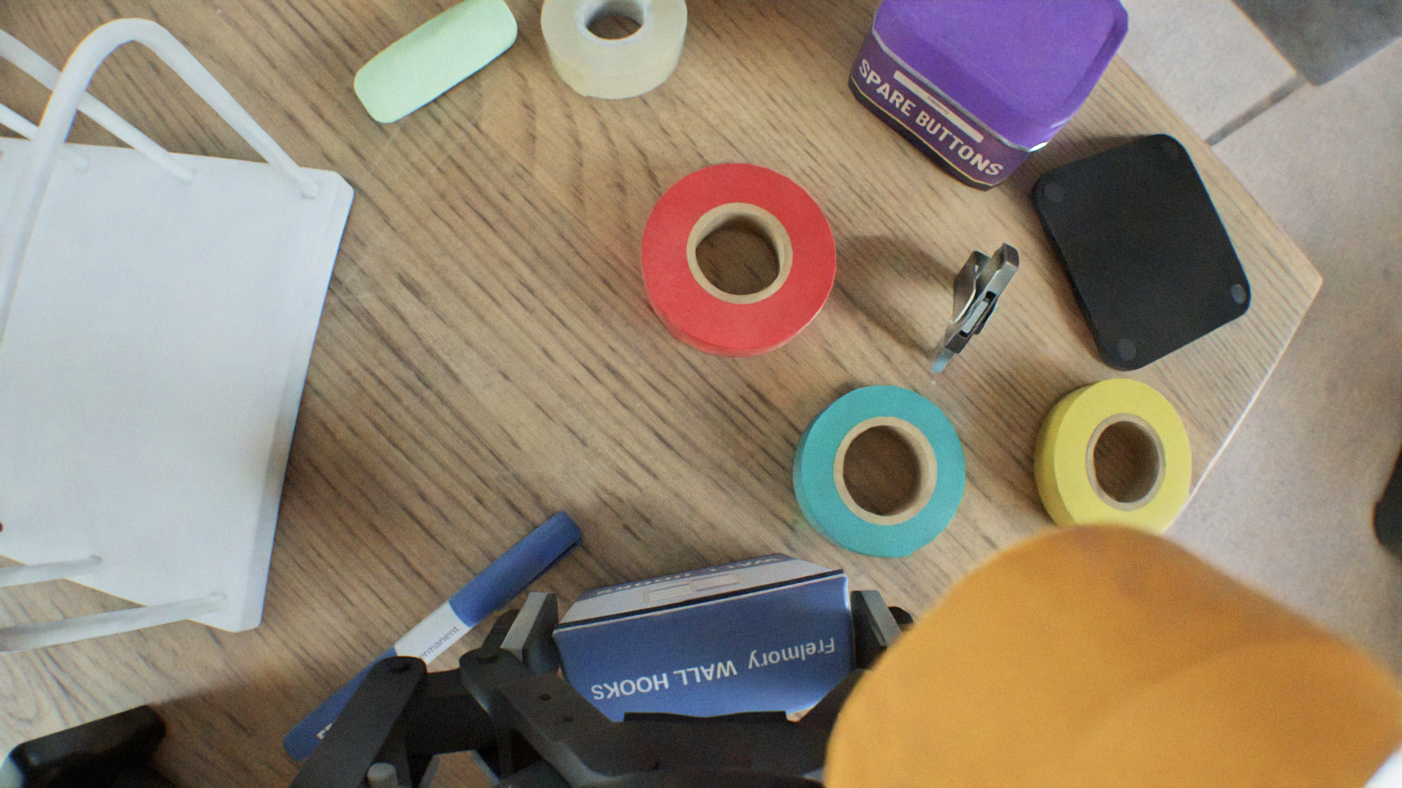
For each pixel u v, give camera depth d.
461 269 0.290
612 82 0.291
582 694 0.178
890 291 0.301
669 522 0.282
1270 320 0.315
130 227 0.264
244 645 0.263
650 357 0.291
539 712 0.132
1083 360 0.304
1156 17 1.212
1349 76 1.247
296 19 0.301
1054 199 0.305
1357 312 1.162
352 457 0.277
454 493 0.278
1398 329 1.167
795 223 0.284
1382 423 1.135
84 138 0.286
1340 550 1.093
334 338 0.282
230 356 0.261
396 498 0.276
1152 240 0.307
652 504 0.283
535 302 0.290
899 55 0.267
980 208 0.310
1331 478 1.110
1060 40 0.257
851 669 0.185
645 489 0.283
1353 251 1.181
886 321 0.299
